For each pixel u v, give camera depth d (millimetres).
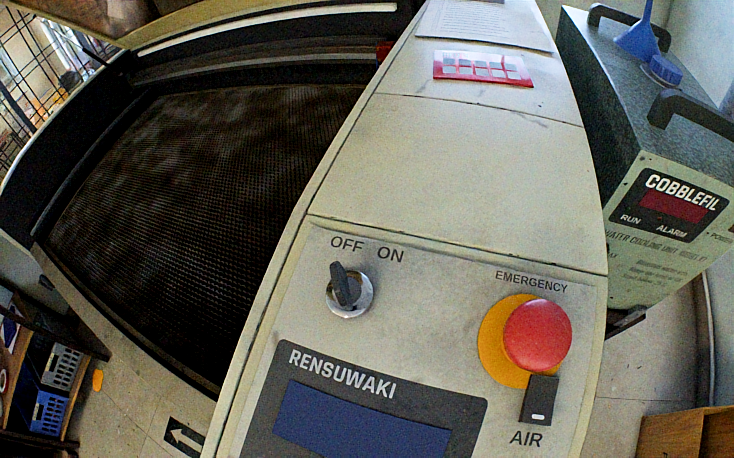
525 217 206
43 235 817
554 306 140
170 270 623
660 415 618
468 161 243
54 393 843
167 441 936
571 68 482
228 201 714
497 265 191
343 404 167
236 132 867
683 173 221
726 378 522
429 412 157
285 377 180
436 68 330
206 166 807
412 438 150
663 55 366
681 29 909
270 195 701
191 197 742
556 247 189
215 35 878
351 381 173
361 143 272
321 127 815
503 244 198
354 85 909
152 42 954
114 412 1008
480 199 220
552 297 172
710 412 470
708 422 497
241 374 188
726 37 534
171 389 437
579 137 244
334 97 895
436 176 238
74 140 890
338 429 160
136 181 841
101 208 808
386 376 171
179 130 959
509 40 363
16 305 825
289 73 958
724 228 230
